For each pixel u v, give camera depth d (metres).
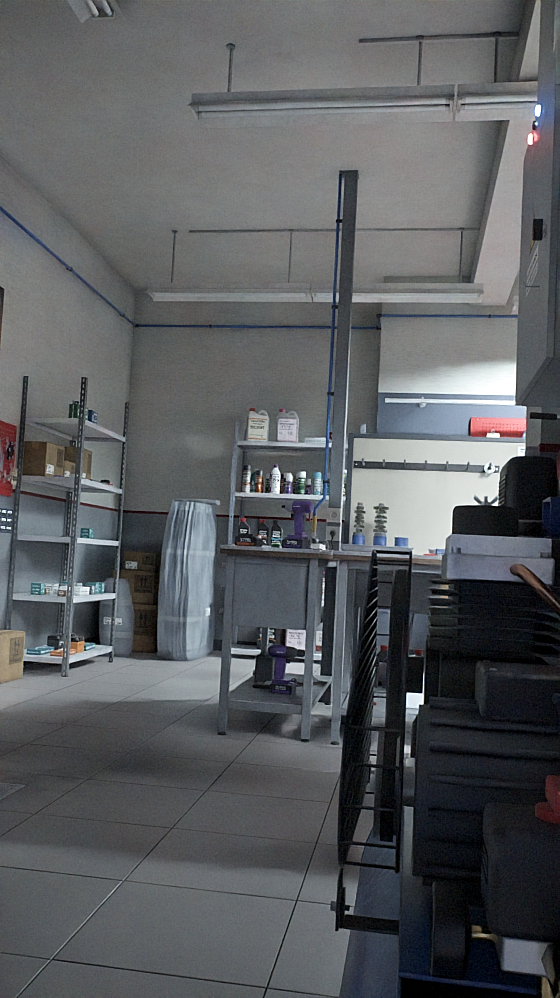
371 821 2.830
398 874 1.064
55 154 5.377
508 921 0.588
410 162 5.235
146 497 7.911
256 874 2.302
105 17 3.839
